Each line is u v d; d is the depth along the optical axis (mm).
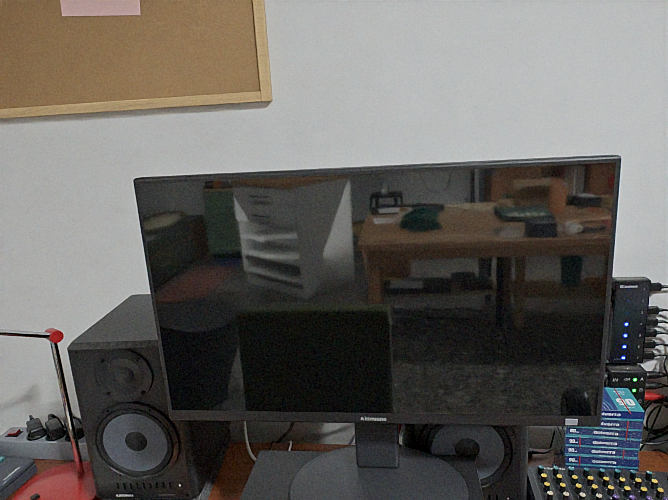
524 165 548
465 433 754
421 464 720
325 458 747
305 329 625
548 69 869
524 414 619
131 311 922
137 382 799
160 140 980
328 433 1098
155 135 979
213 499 906
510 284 581
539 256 569
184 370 660
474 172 555
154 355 789
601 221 552
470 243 575
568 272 570
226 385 658
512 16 856
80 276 1074
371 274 598
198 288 628
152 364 793
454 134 914
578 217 554
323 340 626
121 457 835
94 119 985
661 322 938
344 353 627
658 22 833
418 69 894
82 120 988
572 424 614
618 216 916
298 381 644
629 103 868
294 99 931
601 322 580
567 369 599
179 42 919
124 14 917
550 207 555
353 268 598
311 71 916
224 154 972
